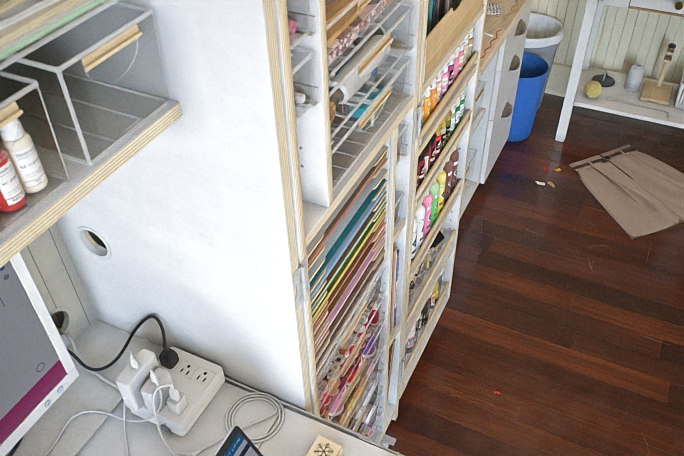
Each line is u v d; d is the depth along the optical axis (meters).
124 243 1.078
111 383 1.181
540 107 3.246
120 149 0.737
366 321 1.430
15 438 1.011
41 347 1.009
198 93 0.786
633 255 2.480
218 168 0.856
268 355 1.097
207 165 0.862
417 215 1.585
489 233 2.585
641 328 2.225
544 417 1.984
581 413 1.992
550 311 2.288
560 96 3.318
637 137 3.043
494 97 2.411
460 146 1.783
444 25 1.277
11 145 0.637
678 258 2.464
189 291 1.082
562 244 2.532
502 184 2.809
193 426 1.133
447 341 2.201
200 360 1.188
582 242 2.538
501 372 2.106
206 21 0.713
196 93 0.788
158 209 0.975
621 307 2.294
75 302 1.239
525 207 2.696
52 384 1.056
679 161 2.902
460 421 1.980
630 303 2.307
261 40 0.696
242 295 1.018
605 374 2.093
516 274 2.420
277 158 0.796
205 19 0.711
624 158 2.905
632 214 2.634
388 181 1.239
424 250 1.680
